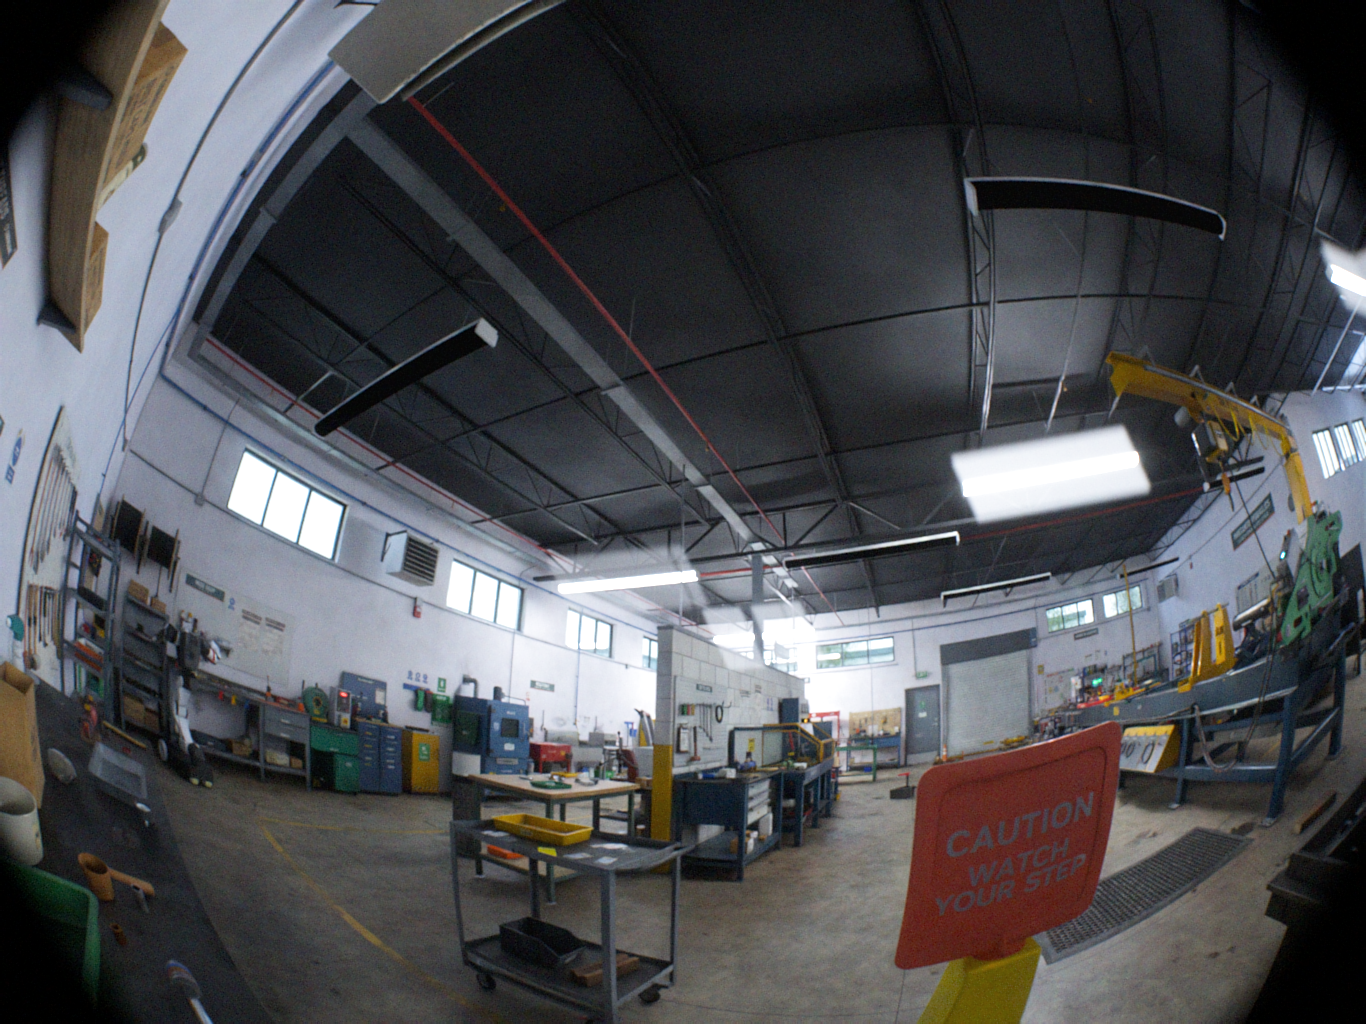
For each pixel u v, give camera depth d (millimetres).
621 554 9489
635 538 8842
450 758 6263
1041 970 720
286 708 3611
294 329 3729
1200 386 1857
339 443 5483
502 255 2821
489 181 2262
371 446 5998
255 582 4060
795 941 1926
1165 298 2233
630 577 7944
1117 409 3850
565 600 9656
